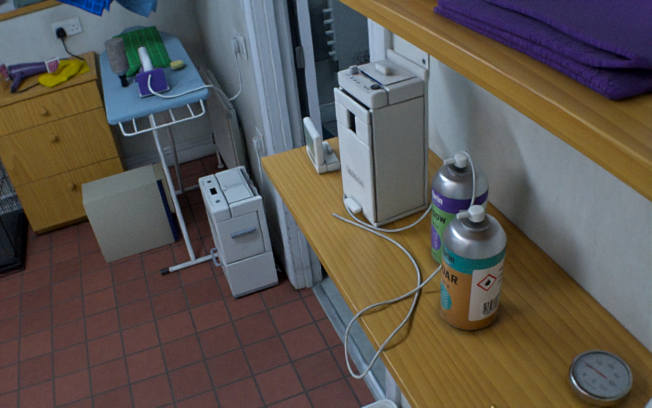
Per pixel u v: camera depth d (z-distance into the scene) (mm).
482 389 552
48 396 2099
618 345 573
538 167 668
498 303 616
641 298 556
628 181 248
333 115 3652
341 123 752
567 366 561
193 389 2088
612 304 604
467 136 804
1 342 2351
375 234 765
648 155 237
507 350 588
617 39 299
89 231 2962
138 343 2296
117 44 2081
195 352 2235
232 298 2465
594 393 512
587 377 527
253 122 2332
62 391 2116
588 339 585
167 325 2367
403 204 773
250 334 2289
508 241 726
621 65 272
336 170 899
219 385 2095
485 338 604
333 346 2200
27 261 2803
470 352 592
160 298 2503
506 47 346
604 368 533
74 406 2055
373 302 665
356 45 3470
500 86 323
